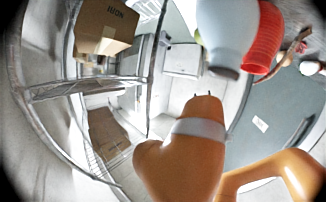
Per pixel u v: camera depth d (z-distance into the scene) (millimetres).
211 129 53
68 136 180
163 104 2400
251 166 54
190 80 2080
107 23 101
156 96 1921
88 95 136
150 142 83
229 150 619
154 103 1938
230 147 635
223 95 1632
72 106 350
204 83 1872
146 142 84
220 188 67
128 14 133
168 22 673
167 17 562
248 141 367
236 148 502
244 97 645
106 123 480
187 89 2199
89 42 115
